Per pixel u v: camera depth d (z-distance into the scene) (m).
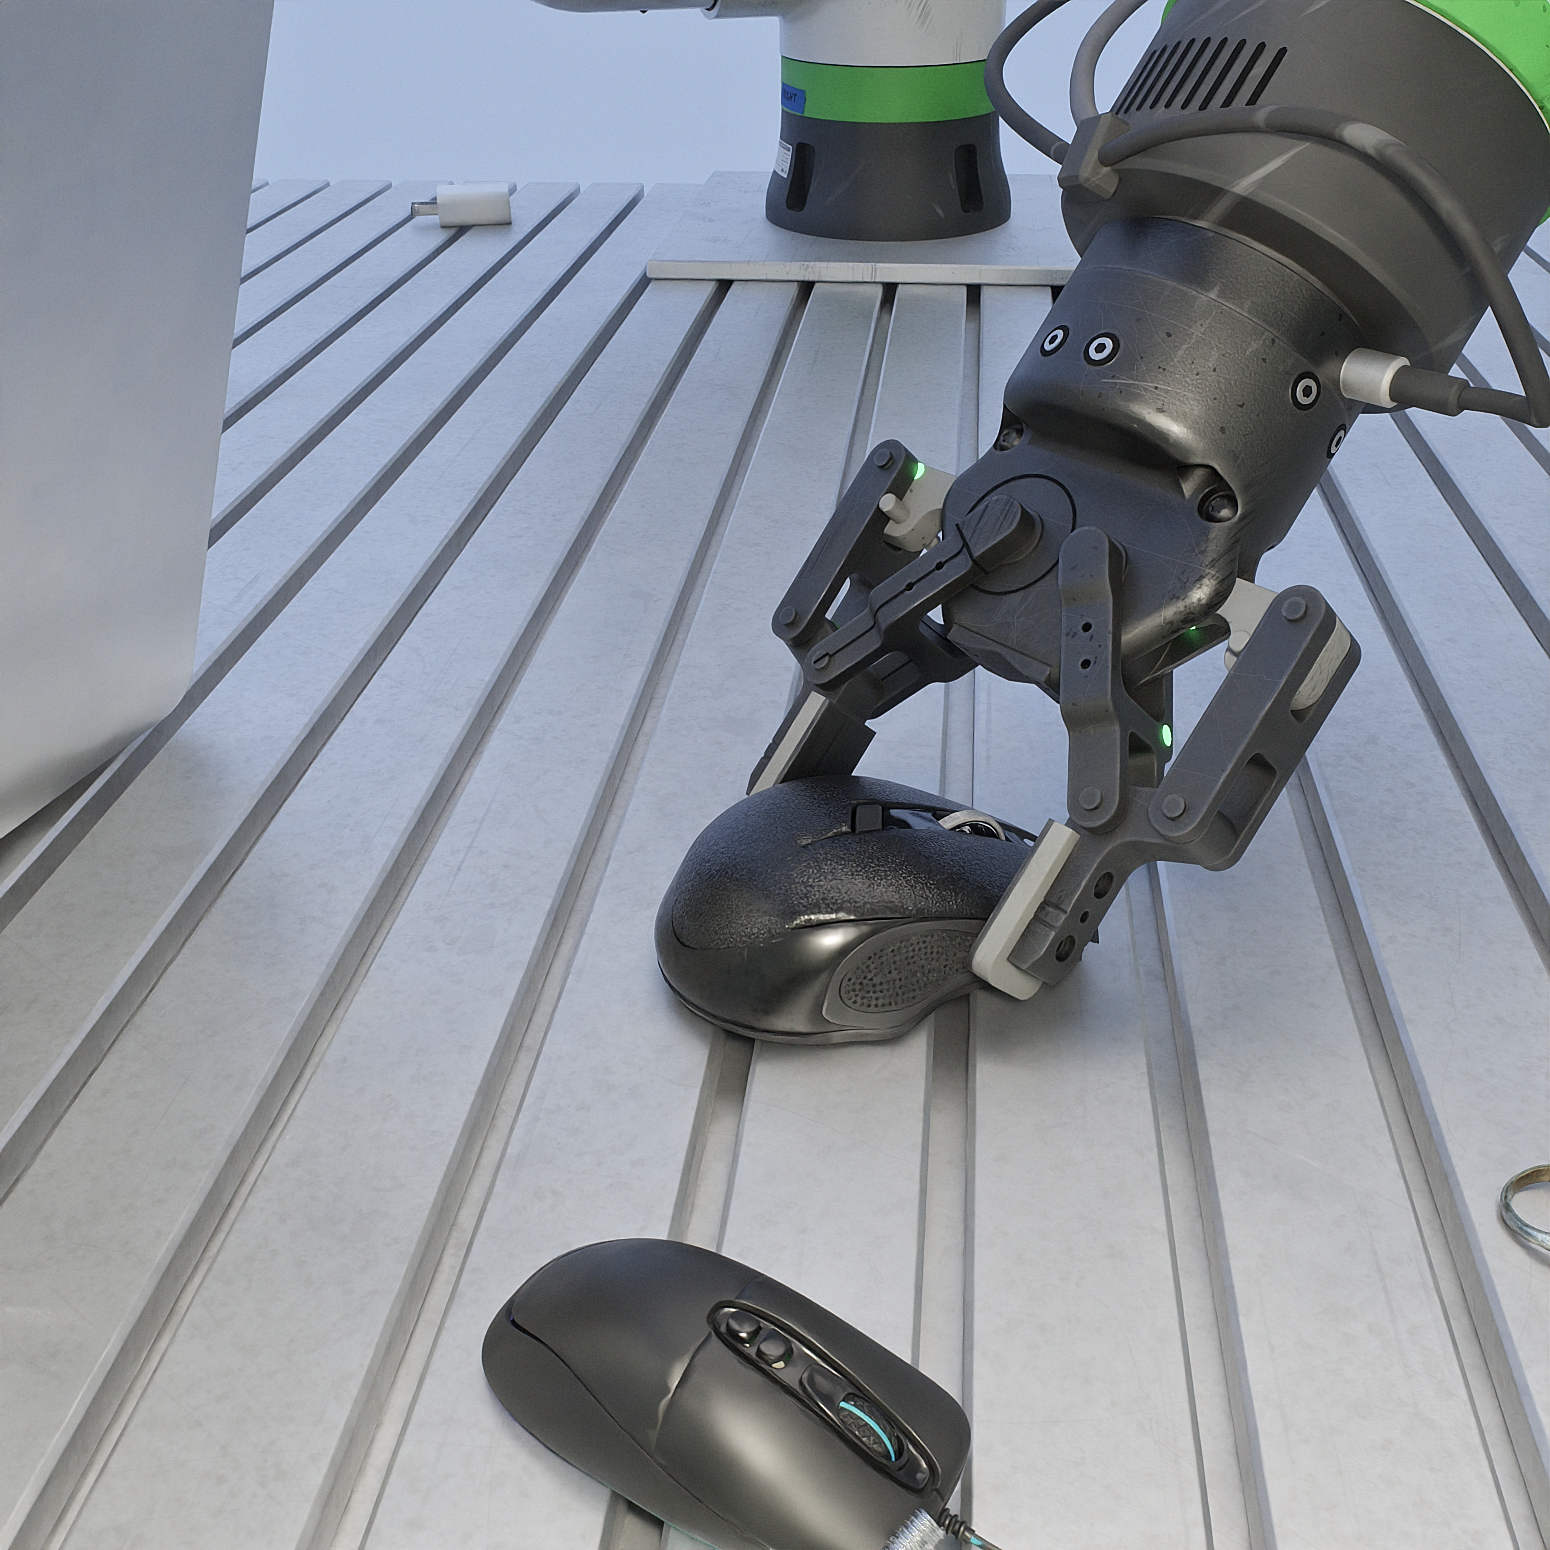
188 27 0.342
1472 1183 0.316
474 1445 0.268
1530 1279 0.295
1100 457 0.370
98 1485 0.262
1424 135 0.331
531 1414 0.264
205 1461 0.266
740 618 0.539
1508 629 0.525
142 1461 0.266
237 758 0.463
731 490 0.673
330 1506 0.263
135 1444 0.268
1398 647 0.541
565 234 1.028
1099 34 0.412
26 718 0.406
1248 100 0.336
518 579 0.568
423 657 0.517
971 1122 0.333
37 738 0.415
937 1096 0.356
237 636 0.536
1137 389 0.344
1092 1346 0.283
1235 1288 0.294
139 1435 0.270
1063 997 0.366
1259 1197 0.313
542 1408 0.262
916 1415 0.256
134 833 0.429
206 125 0.363
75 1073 0.357
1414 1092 0.343
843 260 0.915
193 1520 0.256
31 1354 0.284
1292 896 0.399
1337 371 0.351
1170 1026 0.375
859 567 0.413
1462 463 0.657
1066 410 0.357
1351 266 0.336
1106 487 0.369
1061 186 0.362
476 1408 0.274
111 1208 0.314
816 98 0.939
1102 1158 0.323
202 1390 0.277
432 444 0.690
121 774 0.464
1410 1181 0.332
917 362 0.784
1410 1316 0.288
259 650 0.522
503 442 0.691
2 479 0.353
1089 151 0.354
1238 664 0.332
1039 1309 0.290
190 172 0.365
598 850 0.441
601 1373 0.256
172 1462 0.265
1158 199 0.357
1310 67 0.333
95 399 0.371
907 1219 0.309
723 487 0.652
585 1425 0.256
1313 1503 0.257
